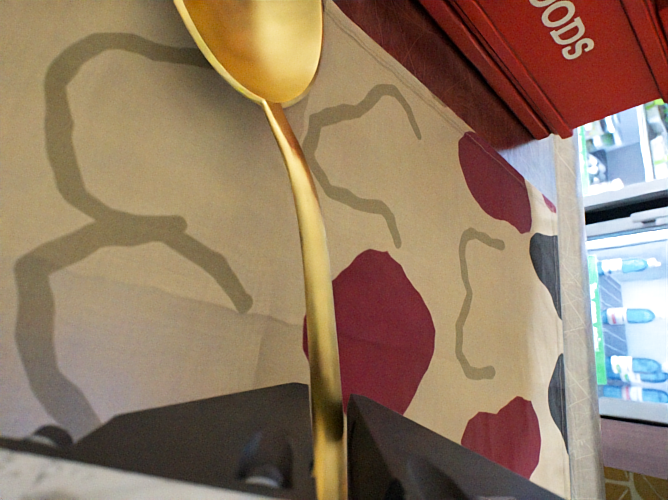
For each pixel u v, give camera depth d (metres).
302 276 0.124
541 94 0.237
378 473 0.066
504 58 0.217
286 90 0.112
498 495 0.058
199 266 0.102
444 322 0.170
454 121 0.205
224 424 0.065
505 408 0.193
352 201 0.144
